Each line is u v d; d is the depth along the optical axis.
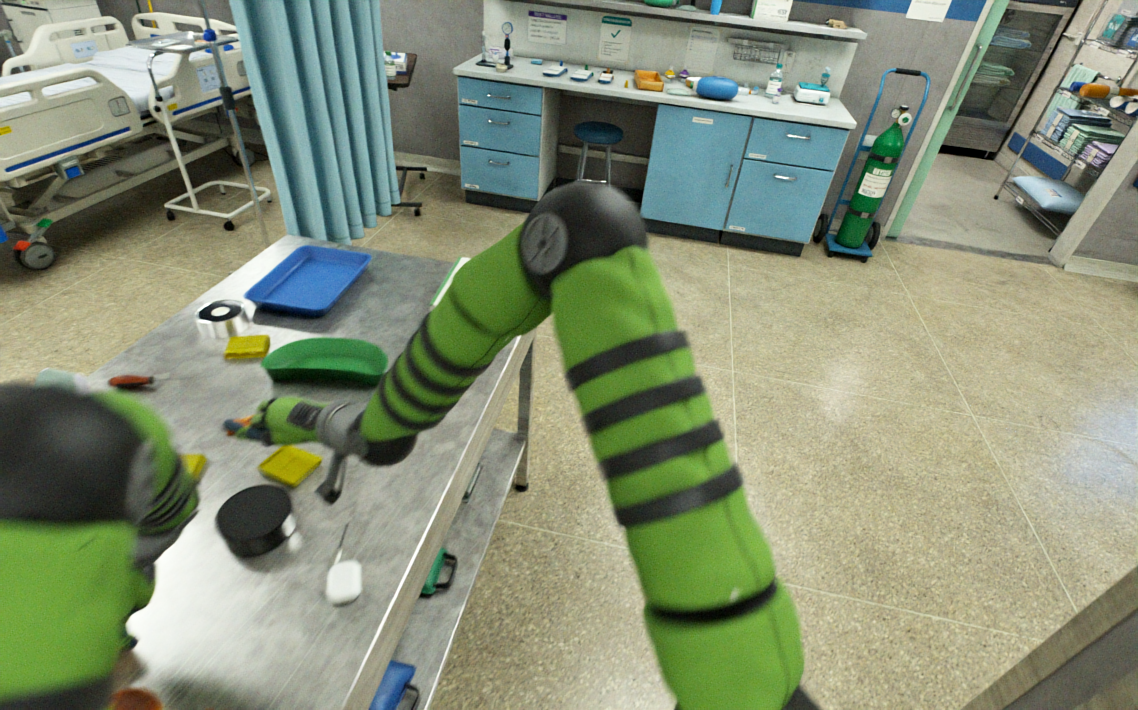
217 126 4.699
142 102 3.260
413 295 1.489
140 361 1.203
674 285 3.402
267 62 2.125
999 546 2.085
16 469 0.250
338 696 0.733
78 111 2.865
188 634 0.778
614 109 4.017
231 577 0.847
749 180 3.548
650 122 4.021
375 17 2.710
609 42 3.769
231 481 0.982
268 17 2.036
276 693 0.730
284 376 1.181
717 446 0.403
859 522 2.119
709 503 0.383
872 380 2.819
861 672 1.683
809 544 2.024
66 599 0.254
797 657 0.382
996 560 2.036
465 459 1.087
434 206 4.004
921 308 3.427
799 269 3.700
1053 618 1.873
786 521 2.096
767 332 3.082
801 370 2.836
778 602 0.384
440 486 1.010
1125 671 0.816
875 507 2.182
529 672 1.607
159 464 0.374
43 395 0.274
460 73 3.490
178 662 0.749
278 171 2.315
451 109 4.243
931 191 5.119
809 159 3.408
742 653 0.364
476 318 0.504
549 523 2.004
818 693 1.626
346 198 2.779
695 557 0.378
